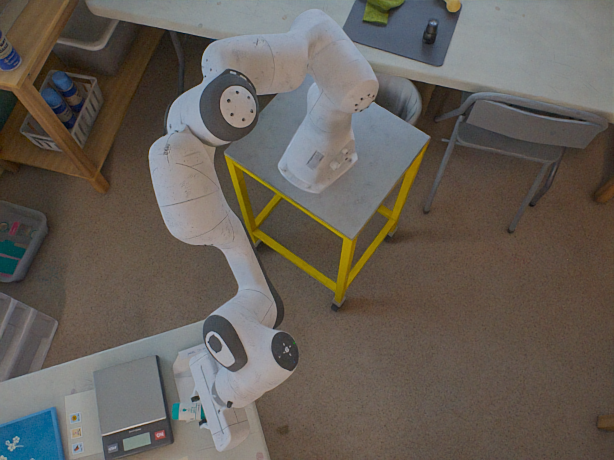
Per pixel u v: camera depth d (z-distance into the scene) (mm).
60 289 2021
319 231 2122
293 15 1583
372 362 1931
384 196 1360
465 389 1898
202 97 844
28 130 2013
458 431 1845
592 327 1987
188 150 858
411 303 2015
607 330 1983
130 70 2237
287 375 927
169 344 1234
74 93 2053
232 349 916
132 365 1181
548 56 1536
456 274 2060
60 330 1962
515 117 1487
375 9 1576
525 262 2081
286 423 1849
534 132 1521
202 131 874
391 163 1397
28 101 1581
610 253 2099
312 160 1309
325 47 1057
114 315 1985
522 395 1892
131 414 1142
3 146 2093
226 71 870
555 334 1976
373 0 1571
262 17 1579
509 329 1981
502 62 1526
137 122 2305
